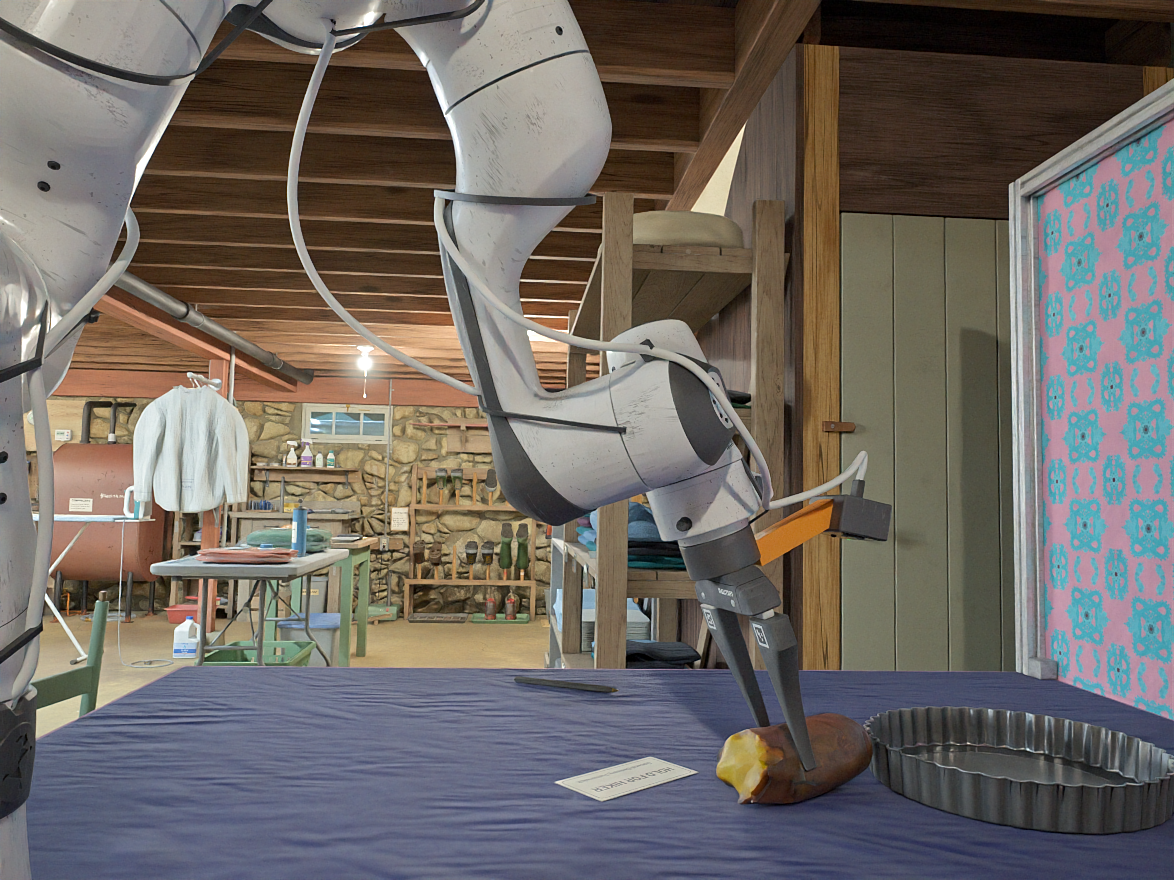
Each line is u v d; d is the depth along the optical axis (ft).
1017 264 4.335
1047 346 4.229
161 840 2.005
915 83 6.399
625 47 6.872
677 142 8.235
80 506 22.190
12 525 1.400
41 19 1.380
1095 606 3.826
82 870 1.839
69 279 1.586
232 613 23.582
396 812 2.211
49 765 2.528
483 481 25.709
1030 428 4.275
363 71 8.029
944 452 6.220
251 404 25.107
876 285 6.265
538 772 2.554
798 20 6.042
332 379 25.304
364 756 2.675
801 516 2.460
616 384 2.083
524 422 2.117
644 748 2.822
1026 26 7.088
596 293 7.611
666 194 9.566
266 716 3.127
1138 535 3.569
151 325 15.278
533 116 1.833
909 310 6.272
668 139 8.230
